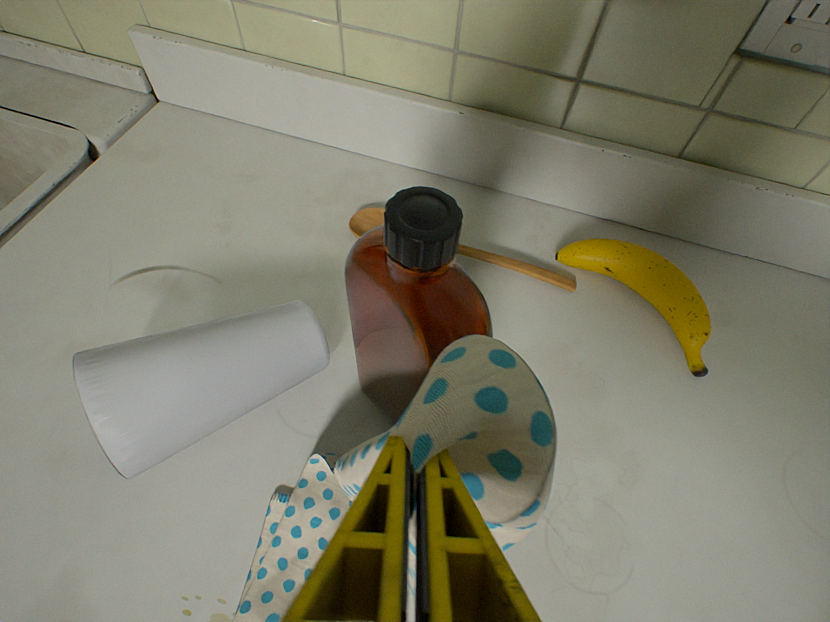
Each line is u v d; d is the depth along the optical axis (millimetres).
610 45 370
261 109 507
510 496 103
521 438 99
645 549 319
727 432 369
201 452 335
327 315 403
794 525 334
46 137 515
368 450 132
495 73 416
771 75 353
